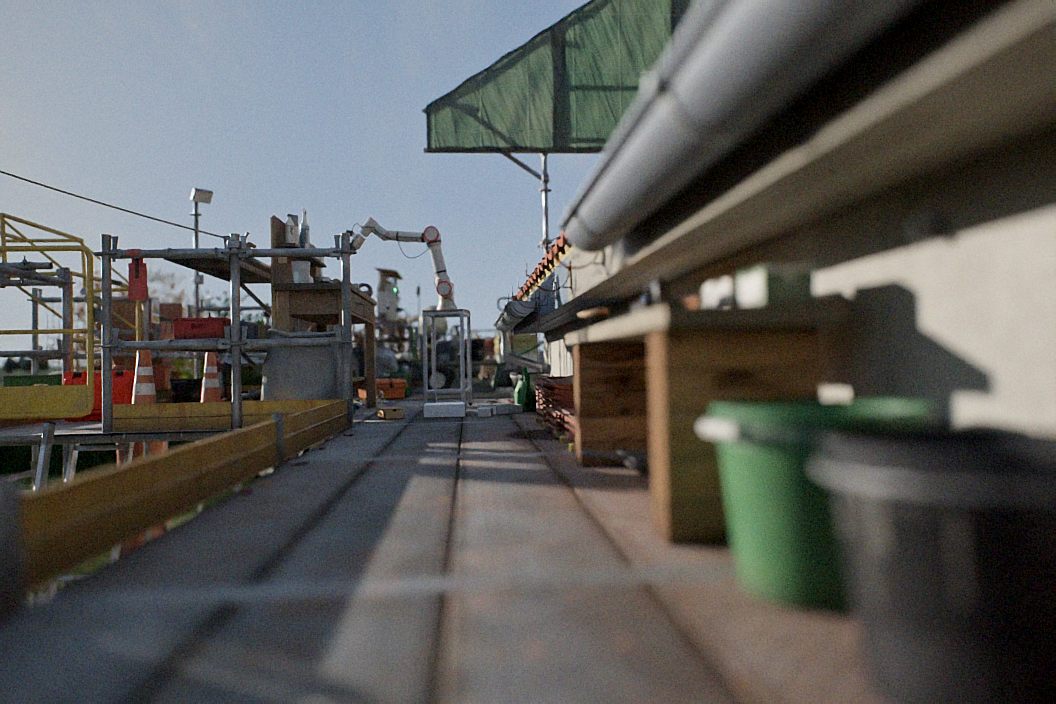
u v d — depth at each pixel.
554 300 3.477
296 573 1.129
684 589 1.011
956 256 1.036
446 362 7.816
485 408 4.376
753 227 1.472
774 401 1.147
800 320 1.204
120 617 0.945
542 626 0.881
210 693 0.718
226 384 7.061
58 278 4.894
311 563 1.185
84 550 1.217
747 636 0.836
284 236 4.583
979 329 0.993
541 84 6.640
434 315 5.646
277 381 3.989
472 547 1.267
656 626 0.873
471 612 0.936
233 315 3.873
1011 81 0.709
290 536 1.378
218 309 7.458
